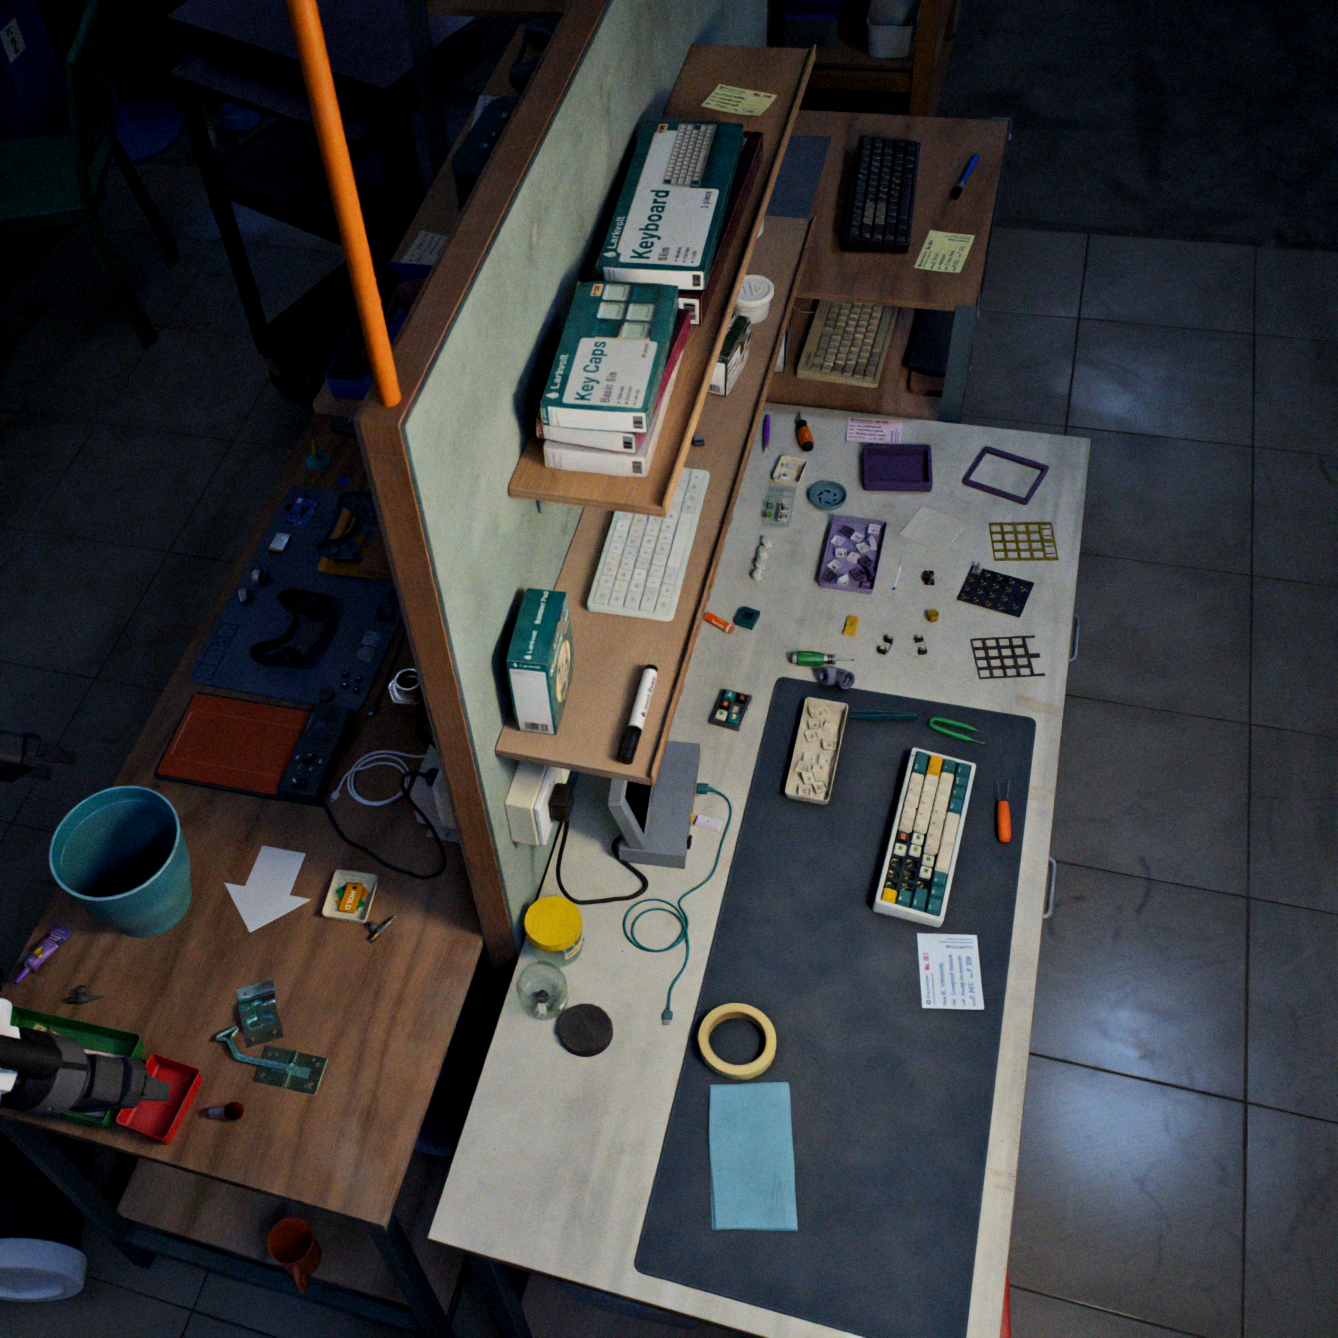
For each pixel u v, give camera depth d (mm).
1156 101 4266
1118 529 3299
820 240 2523
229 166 3458
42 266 4477
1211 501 3314
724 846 2067
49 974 2080
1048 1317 2327
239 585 2497
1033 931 1929
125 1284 2546
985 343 3729
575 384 1542
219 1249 2562
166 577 3590
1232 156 4065
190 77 3154
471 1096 2496
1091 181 4077
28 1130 2100
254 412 3929
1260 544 3221
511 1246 1766
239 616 2453
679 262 1681
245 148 3494
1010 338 3729
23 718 3370
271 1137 1889
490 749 1710
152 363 4115
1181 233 3892
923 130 2681
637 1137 1828
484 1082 1898
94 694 3387
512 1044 1925
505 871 1873
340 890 2094
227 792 2236
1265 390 3503
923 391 2637
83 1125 1932
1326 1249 2336
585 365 1559
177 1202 2448
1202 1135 2468
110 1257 2578
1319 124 4102
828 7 3894
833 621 2289
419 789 2099
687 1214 1760
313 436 2711
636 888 2044
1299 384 3501
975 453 2470
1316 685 2981
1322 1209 2373
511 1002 1962
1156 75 4345
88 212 3879
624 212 1754
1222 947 2666
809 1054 1862
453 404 1386
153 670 3410
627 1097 1861
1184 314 3701
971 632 2241
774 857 2043
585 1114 1855
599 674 1770
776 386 2707
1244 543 3229
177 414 3965
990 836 2019
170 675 3393
